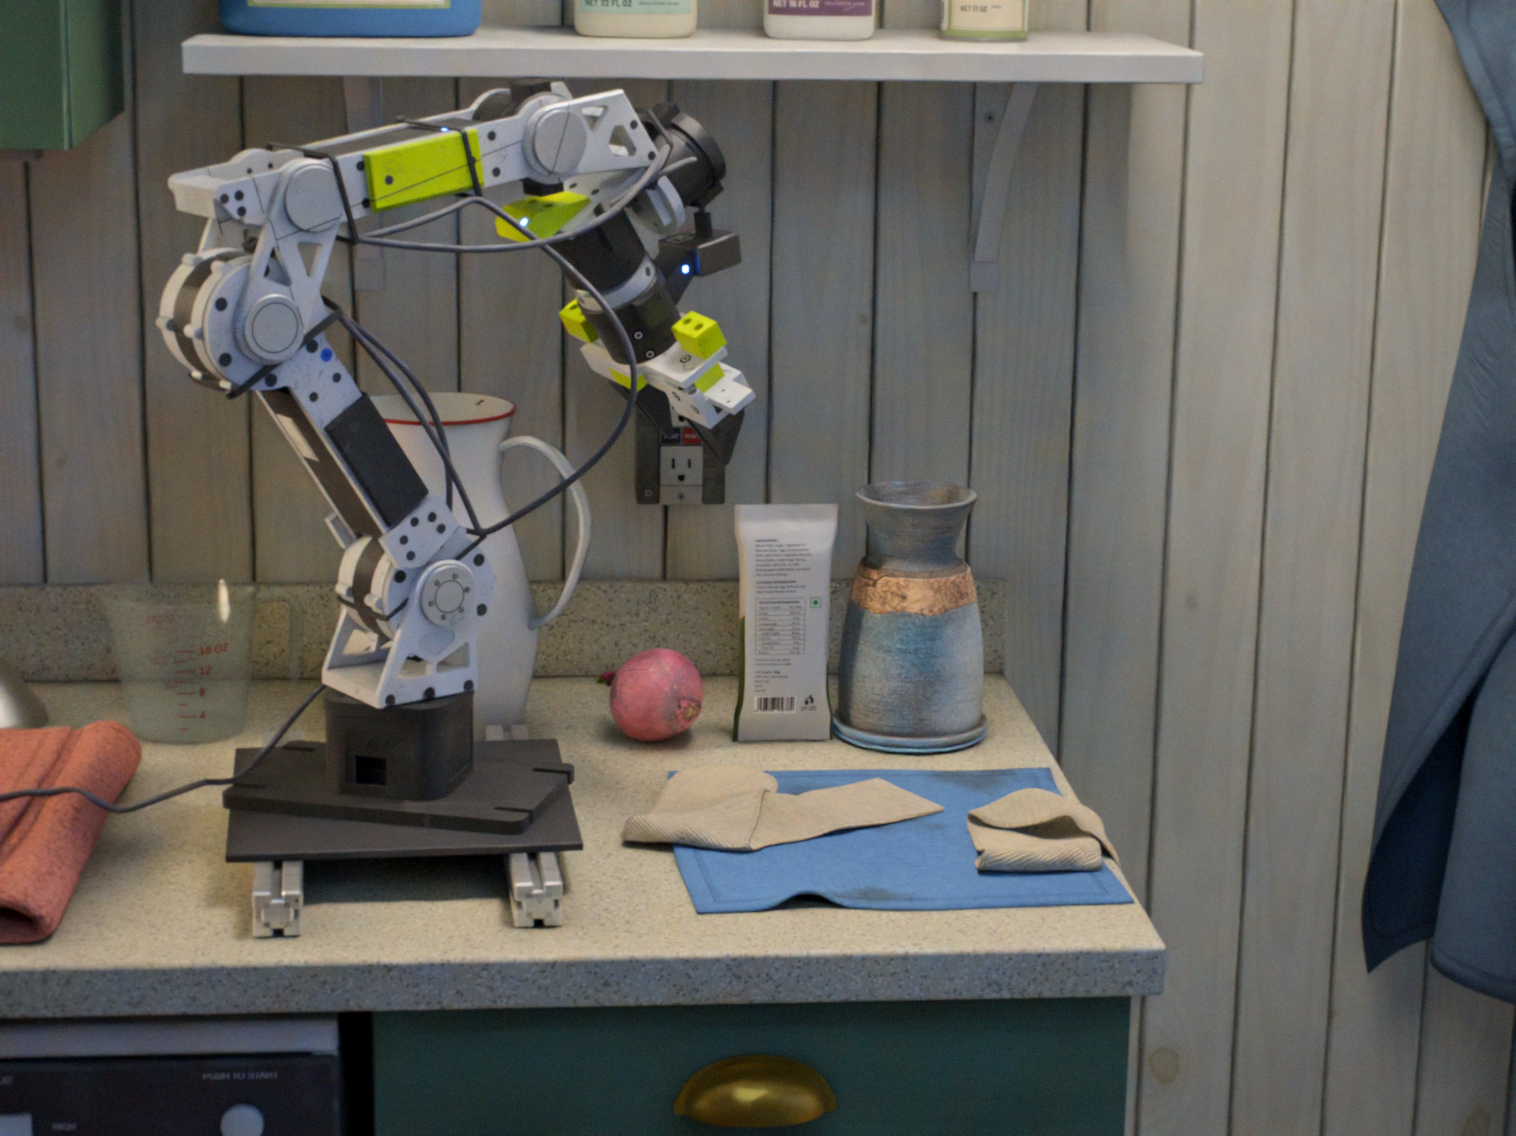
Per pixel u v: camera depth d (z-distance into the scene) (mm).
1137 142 2363
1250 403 2425
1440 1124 2602
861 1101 1888
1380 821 2452
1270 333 2412
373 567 1942
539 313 2353
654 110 2022
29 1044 1833
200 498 2366
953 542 2224
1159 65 2106
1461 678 2381
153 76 2281
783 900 1895
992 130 2345
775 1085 1861
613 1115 1875
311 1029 1847
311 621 2380
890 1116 1893
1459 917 2396
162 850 1989
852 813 2070
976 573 2439
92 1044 1837
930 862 1987
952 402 2402
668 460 2341
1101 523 2439
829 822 2041
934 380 2396
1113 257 2385
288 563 2385
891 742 2220
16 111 1984
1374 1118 2594
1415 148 2385
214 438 2355
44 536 2366
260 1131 1850
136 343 2332
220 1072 1844
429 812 1933
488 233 2334
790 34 2173
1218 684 2482
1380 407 2436
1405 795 2517
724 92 2324
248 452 2363
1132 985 1852
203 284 1820
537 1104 1869
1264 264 2397
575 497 2181
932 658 2209
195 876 1940
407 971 1806
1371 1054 2579
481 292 2345
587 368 2368
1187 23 2345
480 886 1931
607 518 2399
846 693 2245
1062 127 2354
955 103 2342
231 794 1962
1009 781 2158
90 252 2310
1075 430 2419
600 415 2378
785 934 1856
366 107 2173
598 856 1991
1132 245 2384
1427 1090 2592
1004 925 1877
